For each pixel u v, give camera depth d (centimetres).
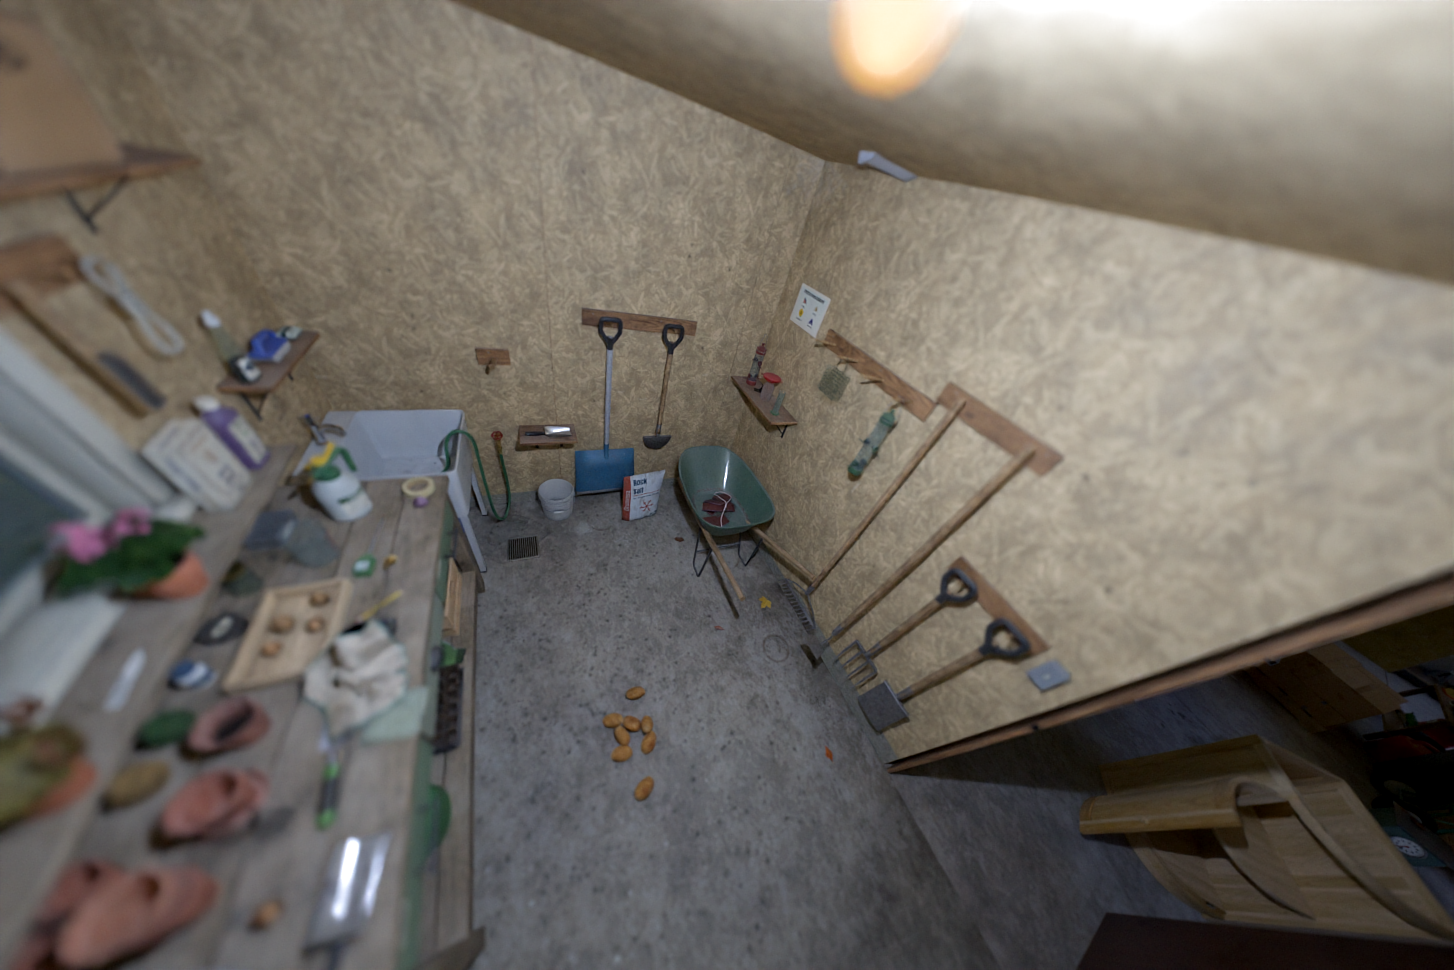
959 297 133.4
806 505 231.6
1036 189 98.5
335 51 104.2
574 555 242.7
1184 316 85.6
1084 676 112.0
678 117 148.0
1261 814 177.2
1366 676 302.9
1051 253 107.3
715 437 298.1
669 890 139.3
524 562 229.0
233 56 97.6
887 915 149.3
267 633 95.0
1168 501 91.9
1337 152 38.8
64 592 65.4
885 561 180.2
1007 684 133.6
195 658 87.5
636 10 71.7
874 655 193.3
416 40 108.8
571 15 86.7
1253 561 80.4
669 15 69.1
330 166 119.8
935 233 138.0
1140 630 99.3
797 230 202.7
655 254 183.3
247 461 106.9
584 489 266.0
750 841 157.0
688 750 177.4
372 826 75.9
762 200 184.3
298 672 88.0
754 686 209.6
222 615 93.7
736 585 193.2
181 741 76.5
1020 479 123.0
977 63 49.8
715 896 141.3
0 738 52.1
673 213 173.1
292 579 107.3
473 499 245.3
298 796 75.9
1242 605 82.5
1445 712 284.1
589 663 195.4
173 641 74.4
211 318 100.1
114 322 81.5
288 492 127.6
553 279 173.0
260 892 65.4
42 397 66.2
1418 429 61.7
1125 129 51.9
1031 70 46.7
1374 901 137.4
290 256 130.9
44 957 53.4
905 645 174.5
